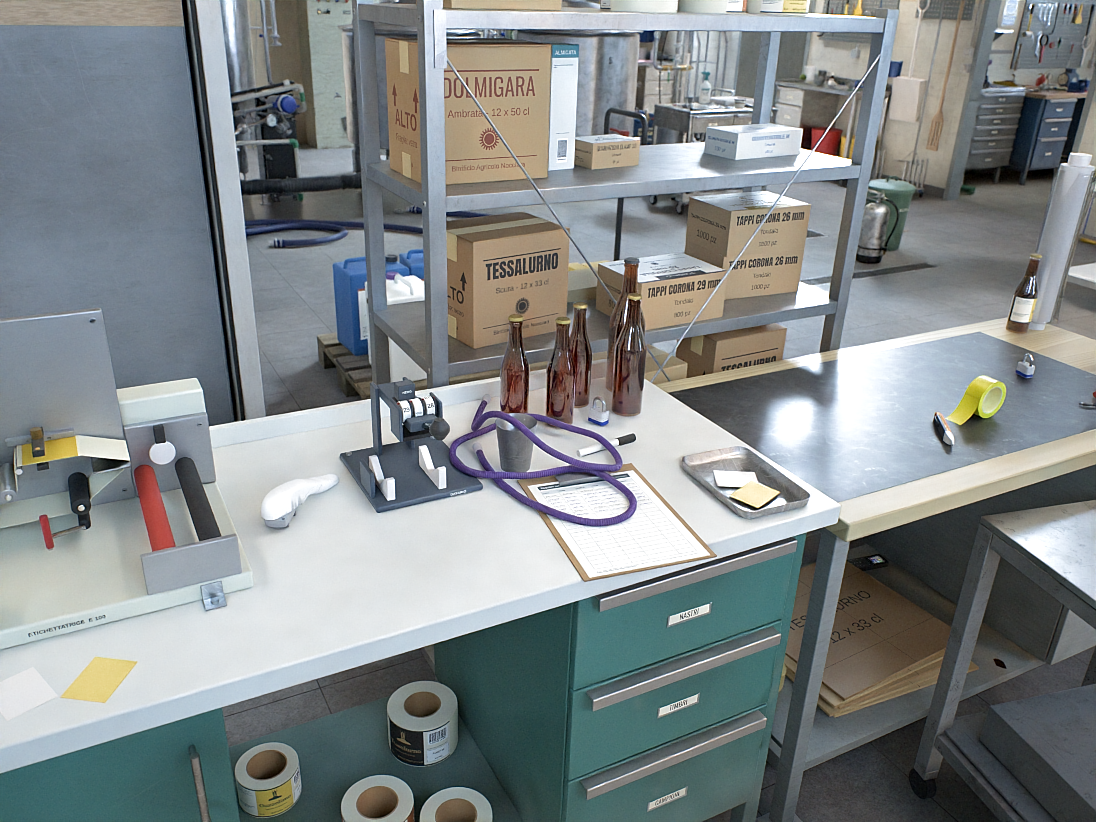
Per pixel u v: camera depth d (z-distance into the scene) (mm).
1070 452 1971
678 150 2439
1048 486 2269
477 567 1432
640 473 1719
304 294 5542
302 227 6968
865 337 5129
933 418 2109
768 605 1698
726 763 1837
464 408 1967
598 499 1625
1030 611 2377
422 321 2226
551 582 1401
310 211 7531
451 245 2040
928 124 8738
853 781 2225
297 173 7295
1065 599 1695
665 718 1686
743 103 7615
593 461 1764
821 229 7468
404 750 1983
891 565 2755
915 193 8962
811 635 1863
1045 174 10167
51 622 1241
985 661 2367
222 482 1650
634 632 1553
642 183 2031
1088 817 1782
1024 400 2219
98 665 1203
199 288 3415
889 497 1771
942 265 6564
